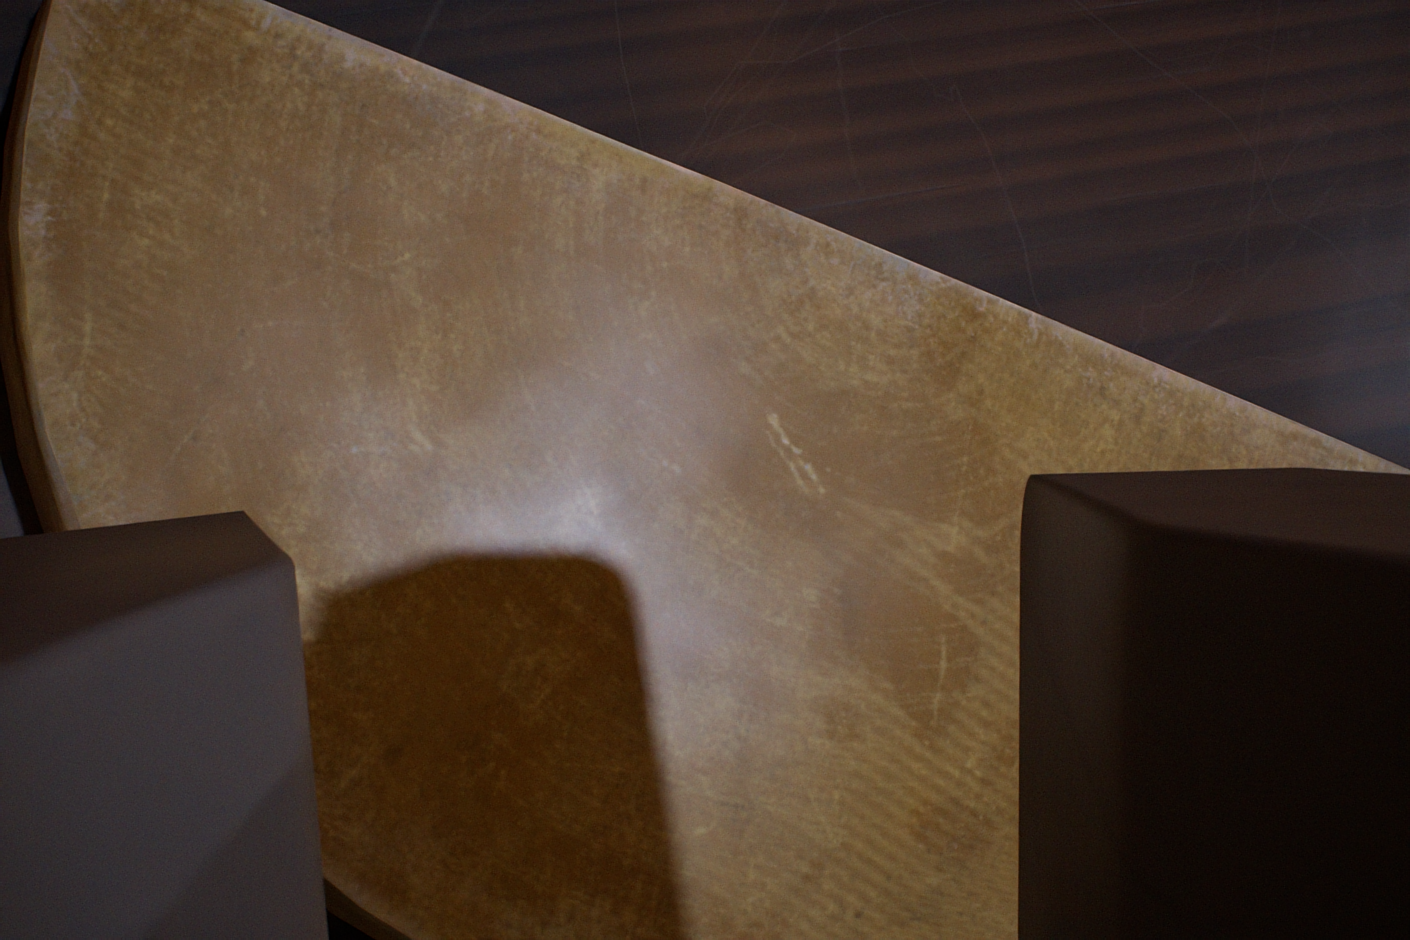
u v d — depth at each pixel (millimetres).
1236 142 220
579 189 168
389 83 164
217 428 159
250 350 160
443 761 162
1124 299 214
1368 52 226
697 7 204
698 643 167
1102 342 179
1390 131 226
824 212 206
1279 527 57
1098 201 215
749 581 169
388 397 162
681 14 203
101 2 160
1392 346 223
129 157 159
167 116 160
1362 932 52
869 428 172
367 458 162
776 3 206
